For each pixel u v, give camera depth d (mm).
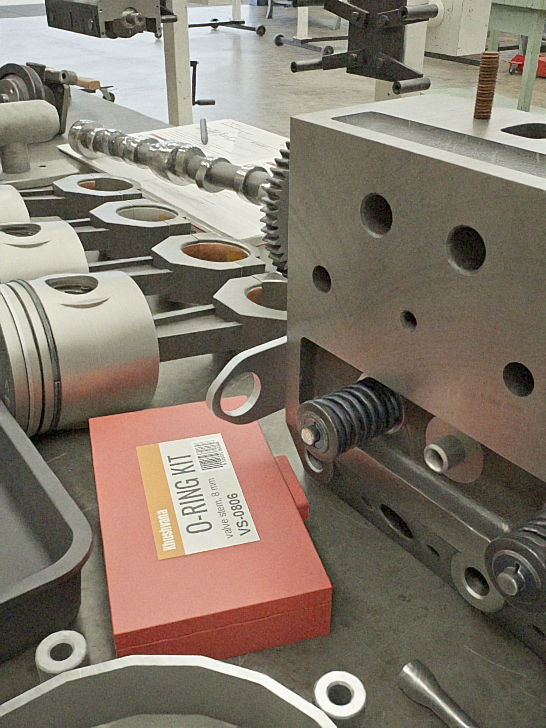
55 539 332
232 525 331
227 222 726
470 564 302
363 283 301
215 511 339
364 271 298
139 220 707
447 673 300
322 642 313
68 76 1012
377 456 335
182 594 297
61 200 714
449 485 314
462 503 307
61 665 261
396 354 298
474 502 305
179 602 293
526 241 232
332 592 304
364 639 314
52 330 391
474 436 277
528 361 246
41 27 9489
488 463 292
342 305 316
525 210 228
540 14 3185
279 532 328
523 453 260
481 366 263
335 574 346
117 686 265
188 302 574
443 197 253
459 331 267
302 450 380
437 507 307
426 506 313
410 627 320
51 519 330
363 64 1707
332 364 356
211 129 1075
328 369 360
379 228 291
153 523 332
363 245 294
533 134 302
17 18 10469
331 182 297
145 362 423
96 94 5616
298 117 303
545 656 302
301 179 312
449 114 310
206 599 295
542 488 274
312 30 9294
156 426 397
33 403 388
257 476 361
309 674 299
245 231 705
